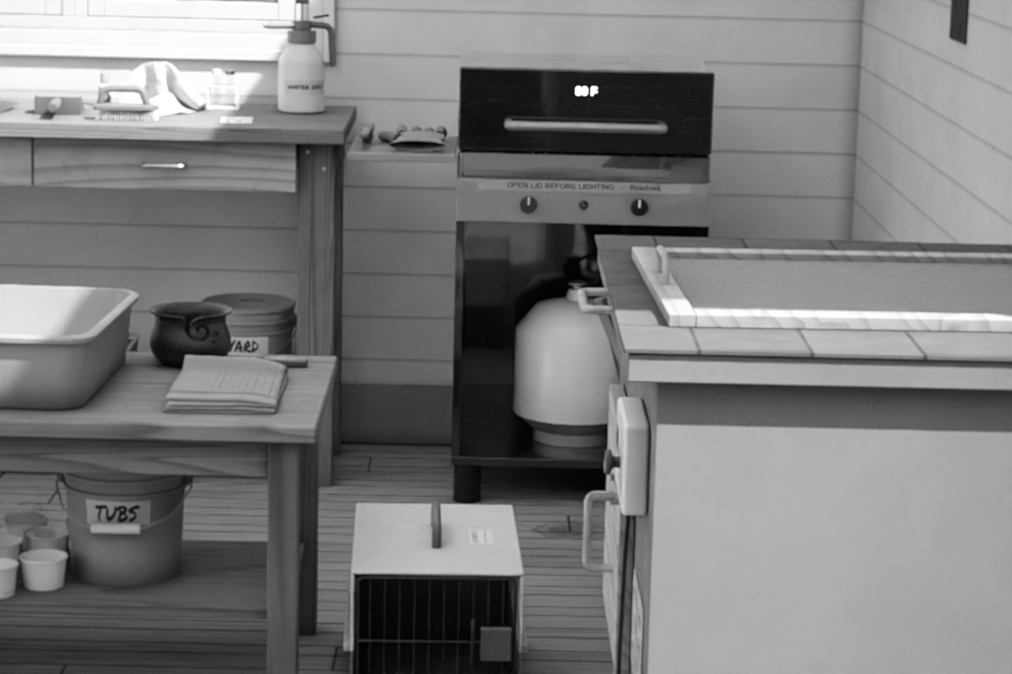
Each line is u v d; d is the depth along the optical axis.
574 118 5.839
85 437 4.367
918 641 3.182
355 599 4.685
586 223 5.852
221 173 5.967
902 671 3.189
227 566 4.777
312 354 6.082
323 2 6.382
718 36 6.415
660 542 3.154
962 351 3.102
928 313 3.254
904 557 3.160
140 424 4.363
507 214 5.847
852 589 3.168
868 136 6.258
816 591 3.168
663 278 3.419
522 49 6.419
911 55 5.648
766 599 3.170
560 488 6.186
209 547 4.902
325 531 5.749
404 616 4.952
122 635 4.967
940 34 5.291
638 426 3.211
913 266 3.689
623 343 3.100
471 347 6.368
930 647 3.183
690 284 3.490
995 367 3.081
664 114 5.838
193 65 6.423
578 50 6.420
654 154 6.281
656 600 3.169
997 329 3.229
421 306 6.550
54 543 4.742
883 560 3.160
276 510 4.428
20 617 5.064
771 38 6.417
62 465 4.427
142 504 4.605
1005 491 3.143
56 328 4.873
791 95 6.446
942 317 3.228
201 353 4.792
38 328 4.874
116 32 6.395
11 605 4.518
